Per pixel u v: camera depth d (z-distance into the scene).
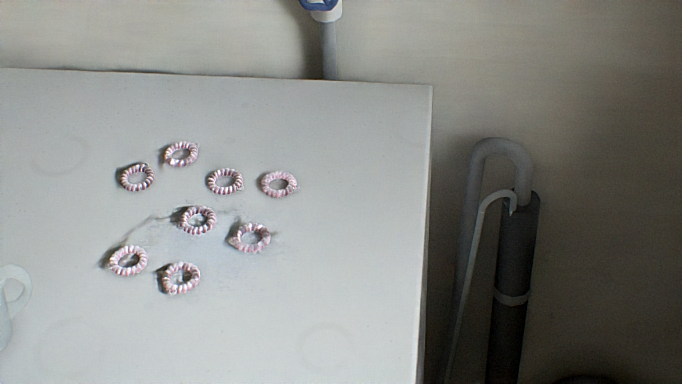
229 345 0.965
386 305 0.993
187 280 1.025
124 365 0.952
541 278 1.515
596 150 1.346
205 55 1.312
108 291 1.018
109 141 1.181
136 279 1.028
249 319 0.986
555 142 1.344
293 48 1.290
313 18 1.258
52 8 1.289
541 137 1.341
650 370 1.626
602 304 1.537
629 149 1.339
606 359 1.619
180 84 1.253
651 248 1.451
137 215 1.093
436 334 1.623
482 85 1.297
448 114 1.333
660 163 1.349
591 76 1.270
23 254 1.058
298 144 1.166
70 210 1.102
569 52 1.250
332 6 1.126
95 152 1.168
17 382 0.942
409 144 1.160
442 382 1.644
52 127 1.202
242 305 0.999
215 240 1.062
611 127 1.318
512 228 1.340
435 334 1.624
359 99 1.221
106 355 0.961
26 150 1.174
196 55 1.313
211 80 1.257
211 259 1.043
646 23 1.212
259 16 1.264
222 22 1.276
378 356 0.950
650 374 1.632
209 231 1.071
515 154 1.279
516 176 1.307
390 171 1.129
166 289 1.017
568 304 1.545
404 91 1.229
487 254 1.494
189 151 1.164
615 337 1.583
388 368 0.940
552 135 1.337
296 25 1.267
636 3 1.196
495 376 1.547
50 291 1.020
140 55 1.323
